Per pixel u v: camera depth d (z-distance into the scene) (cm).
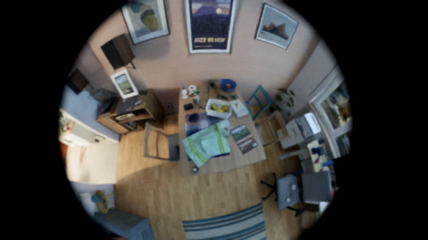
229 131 85.9
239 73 118.7
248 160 74.9
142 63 80.5
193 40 71.2
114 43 35.8
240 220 95.1
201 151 78.5
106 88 87.3
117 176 119.4
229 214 101.8
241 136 85.5
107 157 134.5
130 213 89.3
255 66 107.2
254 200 110.7
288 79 126.9
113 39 32.8
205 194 119.1
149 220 89.7
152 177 127.7
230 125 91.7
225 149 79.6
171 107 167.7
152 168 135.0
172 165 139.7
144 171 131.2
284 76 121.1
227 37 70.7
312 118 95.7
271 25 50.3
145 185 119.7
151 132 167.4
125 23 33.1
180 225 91.9
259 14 42.7
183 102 106.1
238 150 79.5
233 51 87.2
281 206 69.0
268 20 45.9
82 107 66.0
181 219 97.4
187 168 71.9
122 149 146.9
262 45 76.8
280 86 145.5
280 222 81.2
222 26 59.4
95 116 94.7
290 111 155.8
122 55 49.9
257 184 123.4
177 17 46.8
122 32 40.0
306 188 62.8
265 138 163.1
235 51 87.2
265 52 85.3
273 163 138.8
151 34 54.5
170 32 59.1
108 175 116.4
